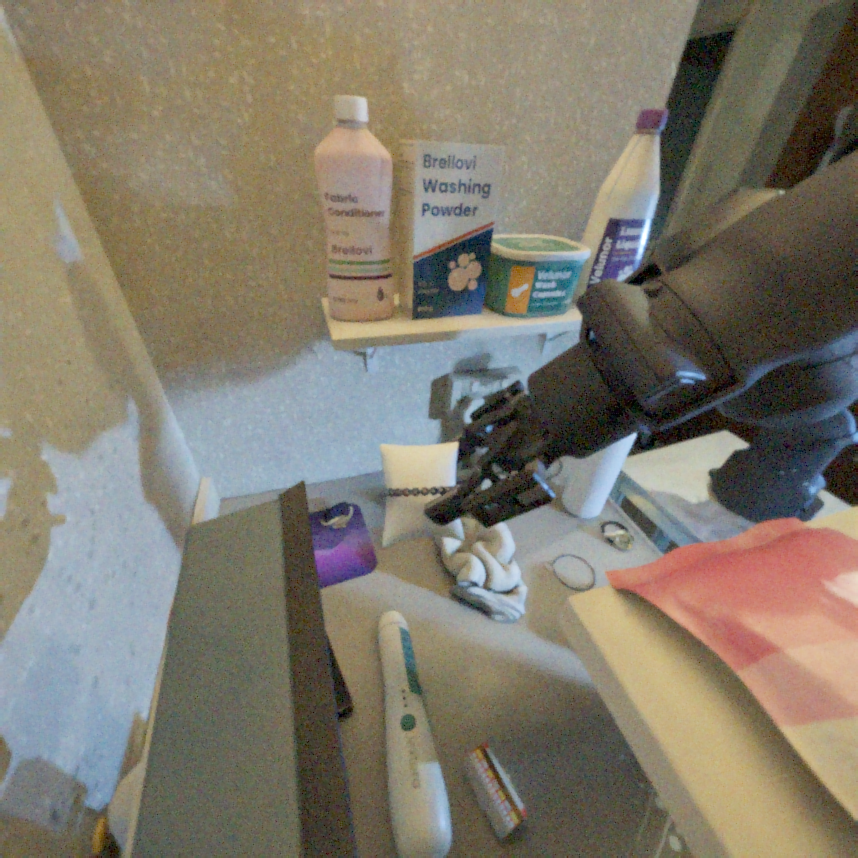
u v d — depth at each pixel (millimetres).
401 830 312
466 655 512
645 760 101
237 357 569
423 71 445
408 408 722
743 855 80
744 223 211
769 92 1797
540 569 623
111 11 352
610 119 537
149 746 188
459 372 705
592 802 402
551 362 271
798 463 681
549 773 419
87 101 379
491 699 472
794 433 668
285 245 504
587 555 650
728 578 115
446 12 422
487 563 566
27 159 337
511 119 500
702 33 2062
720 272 208
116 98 384
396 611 527
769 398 282
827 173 192
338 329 466
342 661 498
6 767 232
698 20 2026
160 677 223
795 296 189
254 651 214
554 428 255
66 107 377
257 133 431
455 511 295
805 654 93
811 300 187
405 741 366
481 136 501
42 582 282
